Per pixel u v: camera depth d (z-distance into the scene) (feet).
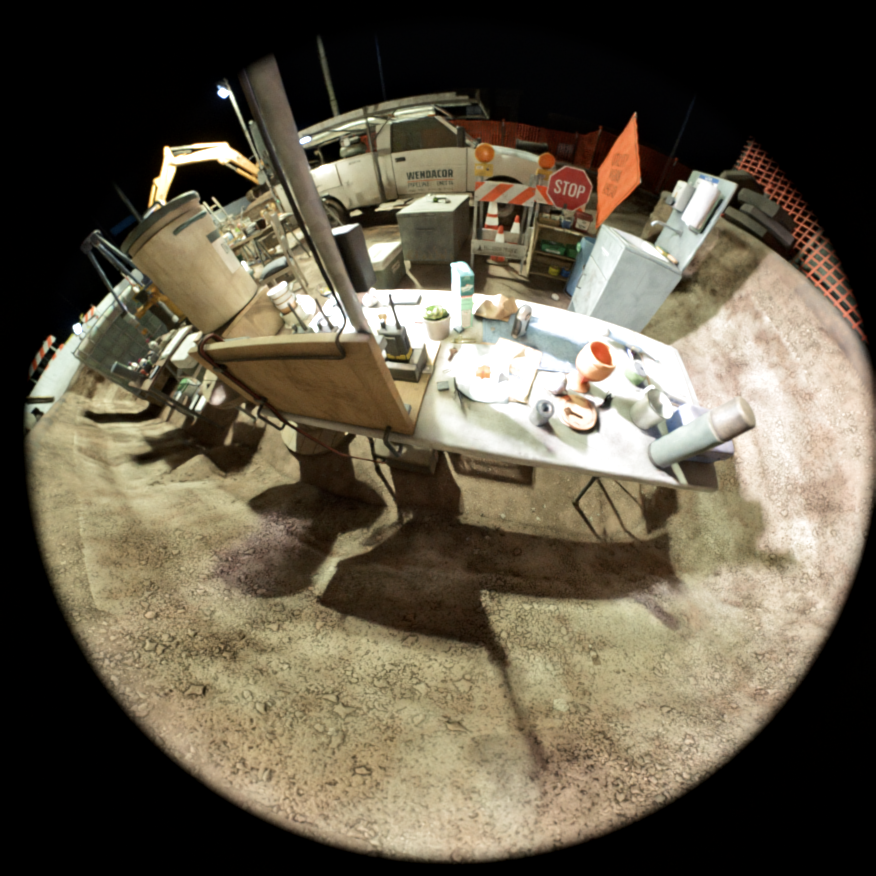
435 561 2.522
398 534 3.034
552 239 5.674
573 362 1.780
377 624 1.480
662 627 1.326
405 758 0.414
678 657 0.920
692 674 0.672
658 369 1.770
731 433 0.707
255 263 7.586
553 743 0.475
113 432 2.294
